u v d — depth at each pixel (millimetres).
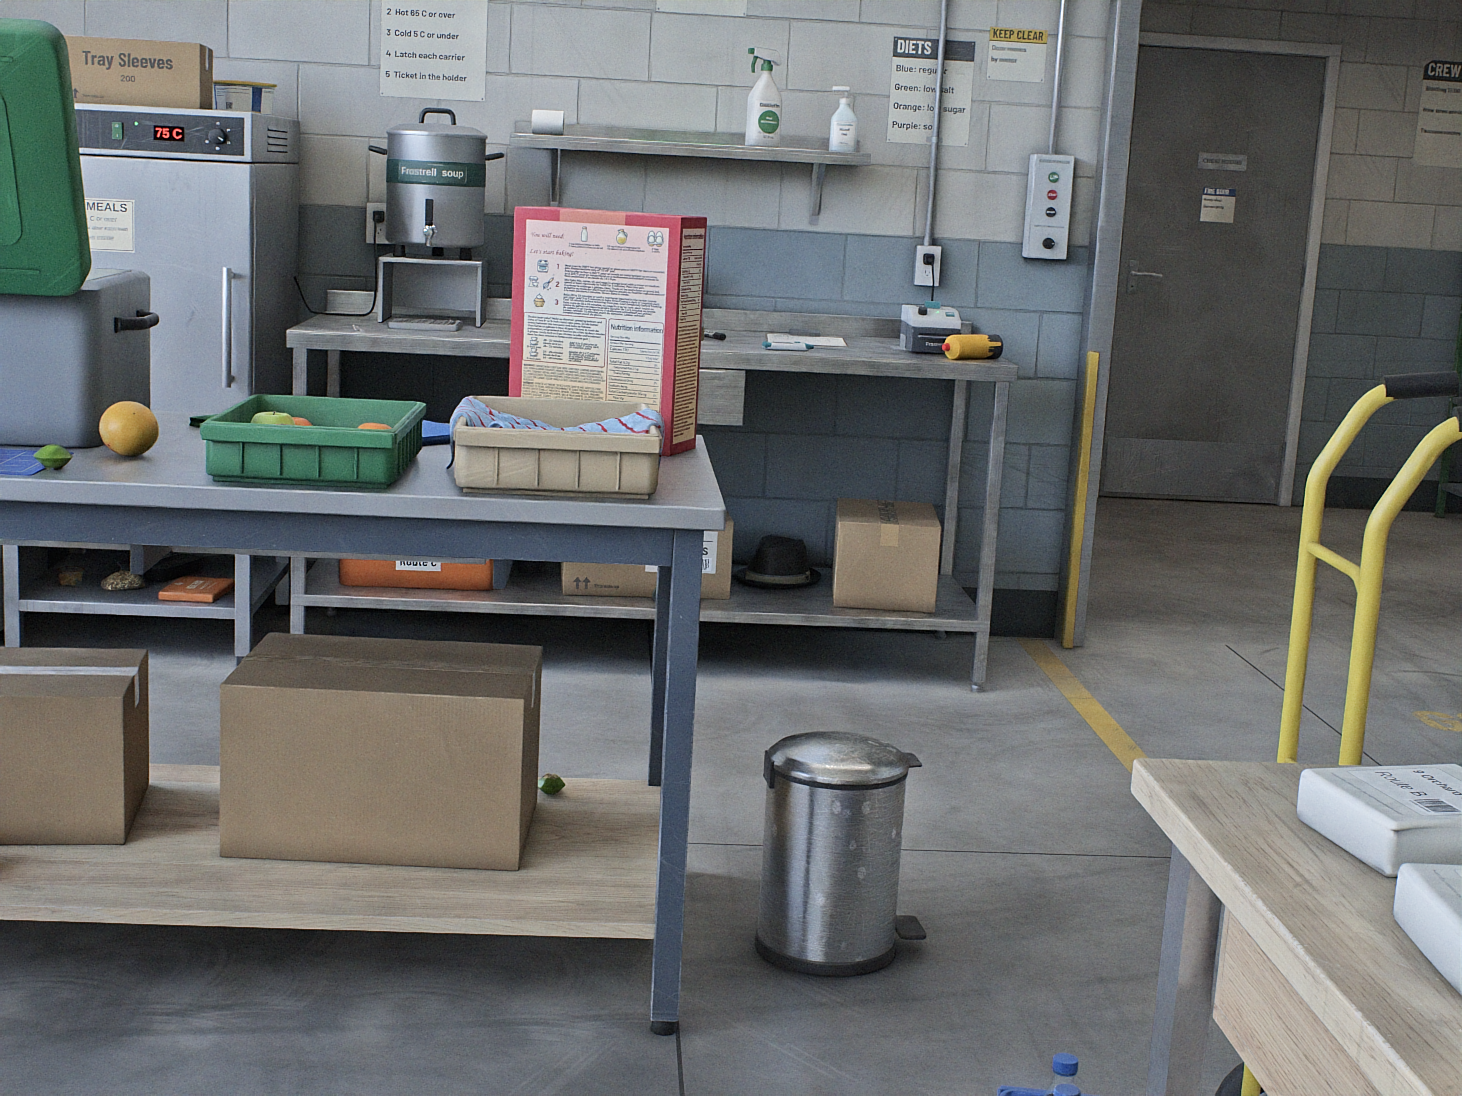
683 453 3330
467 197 5132
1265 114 8342
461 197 5118
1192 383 8562
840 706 4946
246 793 3122
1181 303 8487
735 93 5460
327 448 2778
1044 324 5646
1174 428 8598
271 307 5046
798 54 5449
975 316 5629
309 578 5189
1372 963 1179
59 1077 2749
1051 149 5513
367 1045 2906
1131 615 6220
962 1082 2893
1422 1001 1126
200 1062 2821
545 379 3338
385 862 3148
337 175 5439
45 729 3113
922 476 5715
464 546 2829
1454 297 8553
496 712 3100
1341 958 1185
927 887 3696
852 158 5237
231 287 4696
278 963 3183
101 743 3133
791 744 3290
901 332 5297
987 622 5118
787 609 5133
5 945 3191
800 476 5693
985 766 4497
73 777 3136
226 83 5120
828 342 5275
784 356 4913
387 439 2765
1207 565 7155
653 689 3599
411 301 5398
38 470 2789
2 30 2679
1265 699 5248
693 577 2849
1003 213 5574
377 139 5426
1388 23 8293
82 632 5269
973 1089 2872
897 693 5104
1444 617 6455
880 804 3217
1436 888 1197
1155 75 8280
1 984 3042
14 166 2789
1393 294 8534
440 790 3125
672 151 5204
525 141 5176
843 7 5430
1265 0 8242
